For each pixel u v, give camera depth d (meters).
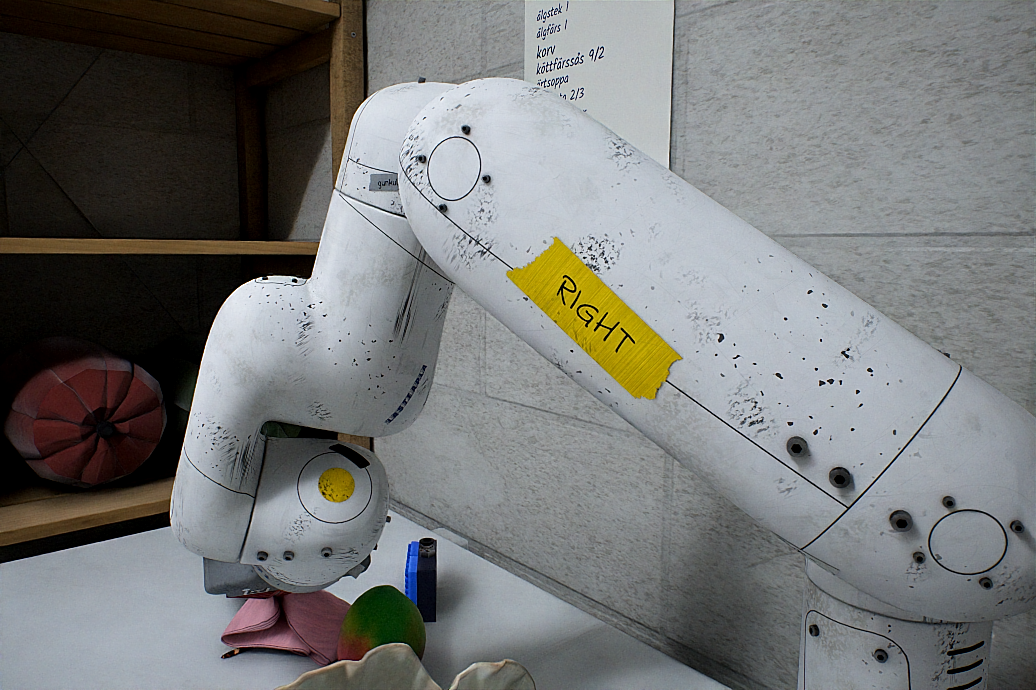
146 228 1.331
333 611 0.642
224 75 1.392
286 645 0.619
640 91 0.716
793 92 0.602
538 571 0.893
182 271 1.378
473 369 0.963
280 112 1.356
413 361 0.410
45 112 1.216
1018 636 0.508
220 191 1.408
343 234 0.387
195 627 0.670
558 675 0.599
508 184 0.251
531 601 0.725
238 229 1.437
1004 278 0.498
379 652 0.272
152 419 1.011
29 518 0.905
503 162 0.252
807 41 0.589
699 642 0.716
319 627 0.630
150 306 1.348
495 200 0.253
